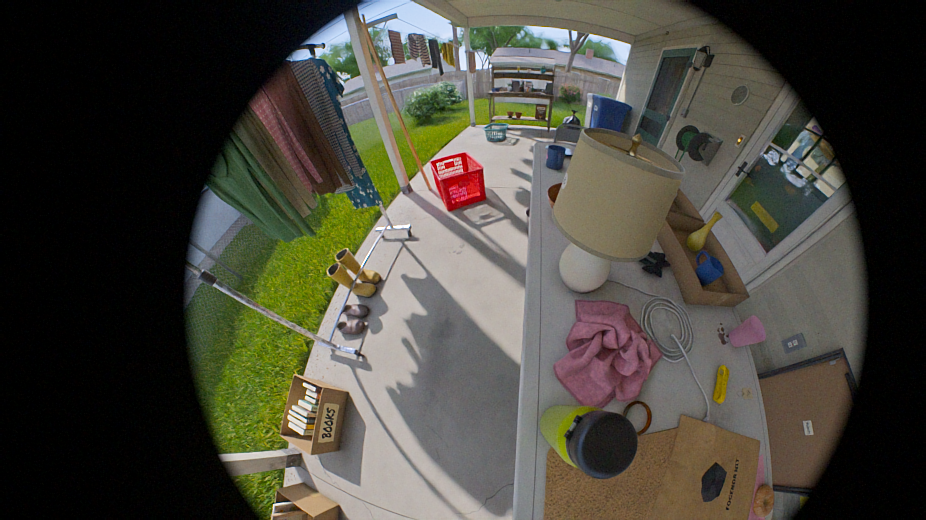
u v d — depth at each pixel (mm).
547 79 2596
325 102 377
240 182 236
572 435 147
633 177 170
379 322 1131
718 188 1190
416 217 1665
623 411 321
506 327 1180
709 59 685
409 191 1889
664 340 396
